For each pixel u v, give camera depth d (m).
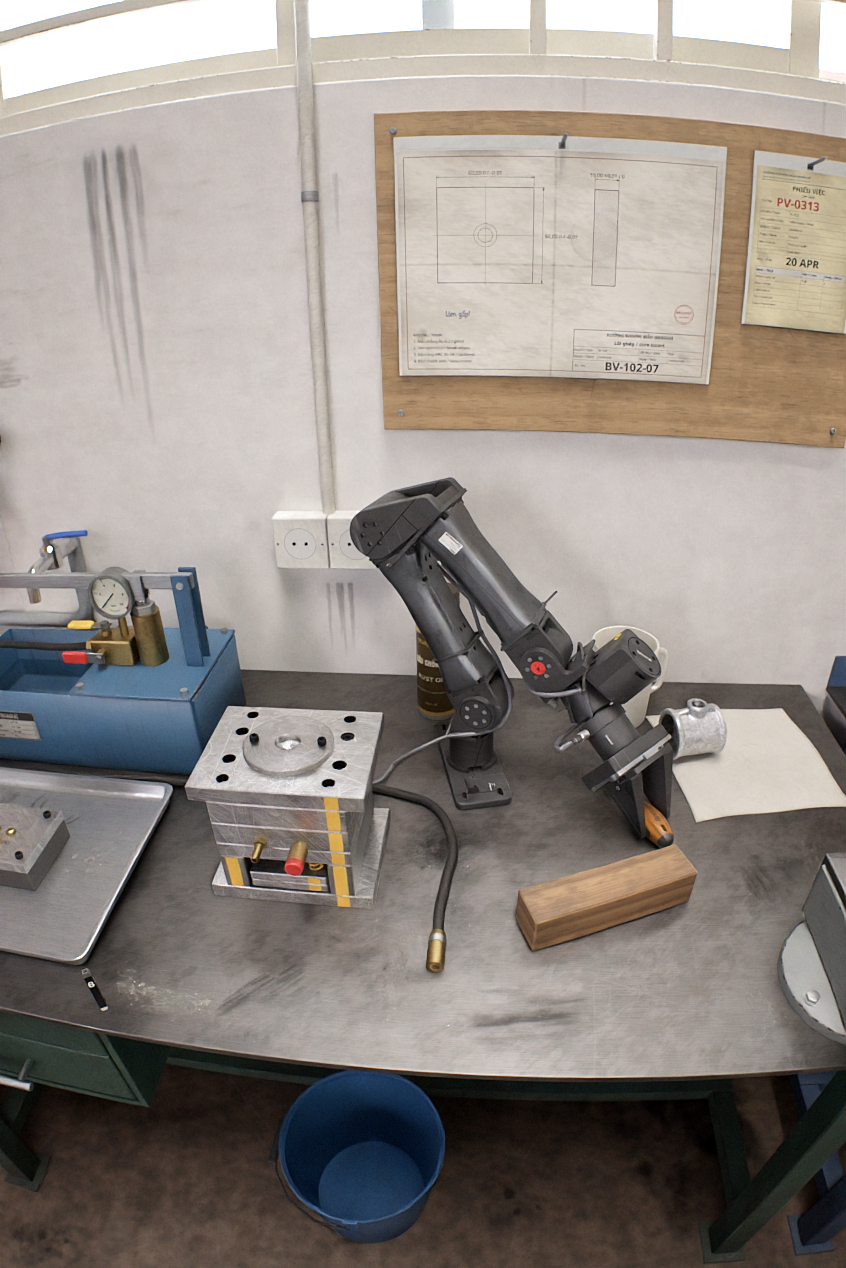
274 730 0.787
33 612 1.217
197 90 0.807
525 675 0.858
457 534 0.821
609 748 0.843
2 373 1.013
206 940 0.740
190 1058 1.267
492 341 0.921
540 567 1.105
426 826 0.900
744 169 0.780
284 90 0.796
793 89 0.740
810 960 0.661
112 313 0.959
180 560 1.152
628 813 0.858
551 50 0.786
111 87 0.862
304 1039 0.637
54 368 1.005
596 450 1.006
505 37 0.783
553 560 1.097
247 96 0.802
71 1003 0.658
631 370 0.921
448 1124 1.299
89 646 1.001
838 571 1.057
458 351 0.931
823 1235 0.973
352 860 0.753
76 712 0.953
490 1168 1.213
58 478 1.096
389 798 0.948
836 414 0.922
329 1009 0.668
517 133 0.791
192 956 0.721
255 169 0.851
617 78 0.758
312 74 0.792
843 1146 1.167
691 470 1.006
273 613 1.186
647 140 0.773
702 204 0.804
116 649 0.982
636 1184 1.162
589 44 0.777
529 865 0.836
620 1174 1.183
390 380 0.967
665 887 0.740
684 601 1.110
